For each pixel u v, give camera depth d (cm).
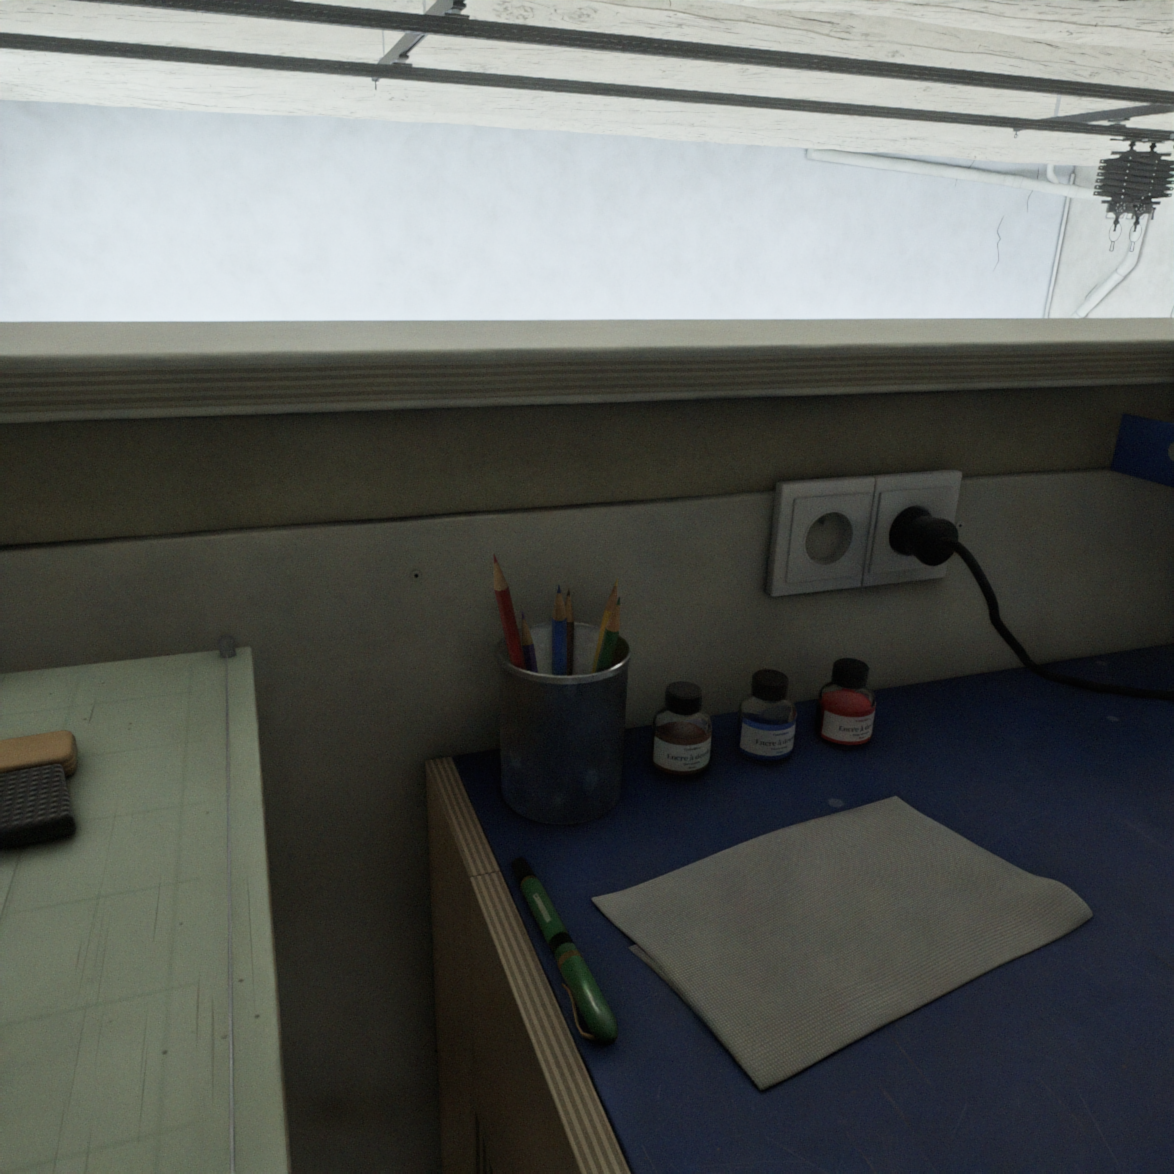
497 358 54.6
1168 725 70.7
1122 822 58.6
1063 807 60.0
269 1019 26.7
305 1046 68.8
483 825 56.6
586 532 62.4
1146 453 73.2
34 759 37.2
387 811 64.4
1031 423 72.8
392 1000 70.1
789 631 70.9
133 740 41.0
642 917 48.9
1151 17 411.2
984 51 499.5
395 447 56.7
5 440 49.6
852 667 65.1
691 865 53.2
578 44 305.2
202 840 34.5
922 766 64.3
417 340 57.1
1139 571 81.7
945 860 54.0
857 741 65.5
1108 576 80.6
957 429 70.6
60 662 53.8
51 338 53.2
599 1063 40.5
